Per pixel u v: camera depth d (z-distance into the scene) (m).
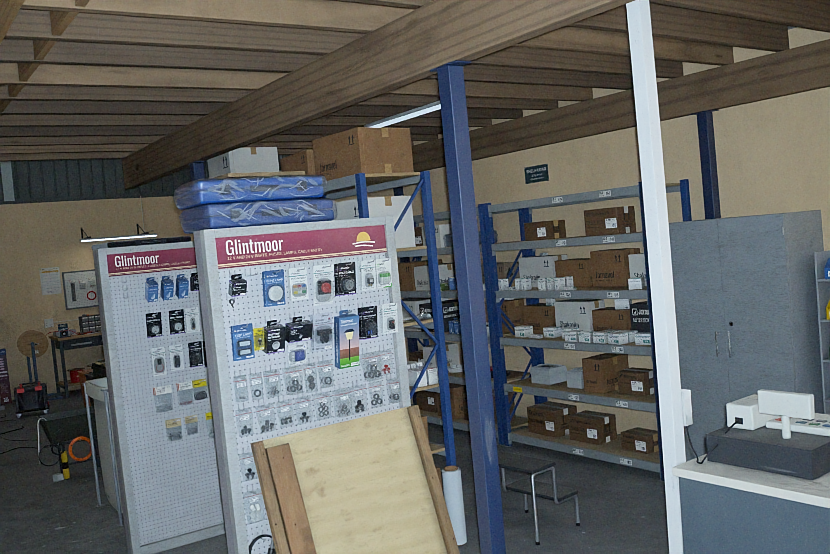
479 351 3.410
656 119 2.928
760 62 5.213
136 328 5.093
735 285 5.014
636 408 5.734
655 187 2.917
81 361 12.696
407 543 3.829
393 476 3.914
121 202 13.101
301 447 3.719
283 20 3.529
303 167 5.274
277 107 4.654
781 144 5.259
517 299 7.256
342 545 3.658
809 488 2.560
